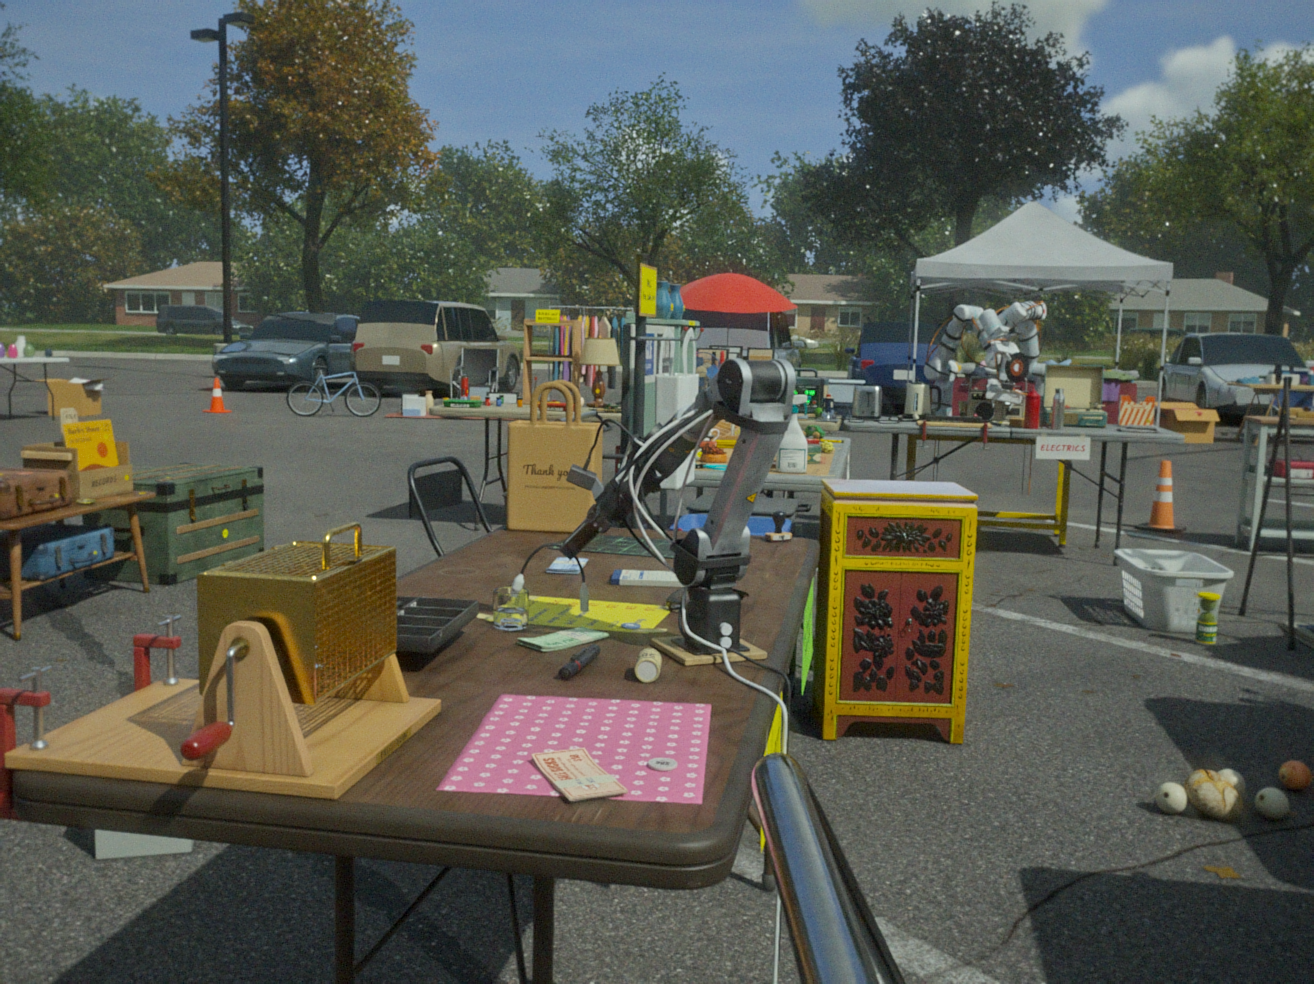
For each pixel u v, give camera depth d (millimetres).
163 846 2834
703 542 1772
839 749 3686
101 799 1251
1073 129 38495
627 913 2608
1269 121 35160
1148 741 3834
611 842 1160
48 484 4912
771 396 1706
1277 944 2544
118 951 2395
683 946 2473
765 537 2857
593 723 1488
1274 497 10294
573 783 1272
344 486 9452
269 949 2418
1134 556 5783
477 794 1254
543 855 1174
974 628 5292
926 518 3674
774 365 1706
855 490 3696
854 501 3675
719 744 1427
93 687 4113
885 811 3210
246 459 11159
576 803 1237
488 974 2346
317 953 2407
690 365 4611
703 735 1454
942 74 41493
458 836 1186
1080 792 3382
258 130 43423
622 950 2451
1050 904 2700
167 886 2676
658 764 1341
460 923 2545
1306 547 7710
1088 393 7382
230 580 1263
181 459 11023
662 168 40465
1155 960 2465
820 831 646
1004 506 9283
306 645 1256
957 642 3715
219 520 6079
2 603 5288
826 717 3752
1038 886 2788
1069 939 2543
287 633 1259
